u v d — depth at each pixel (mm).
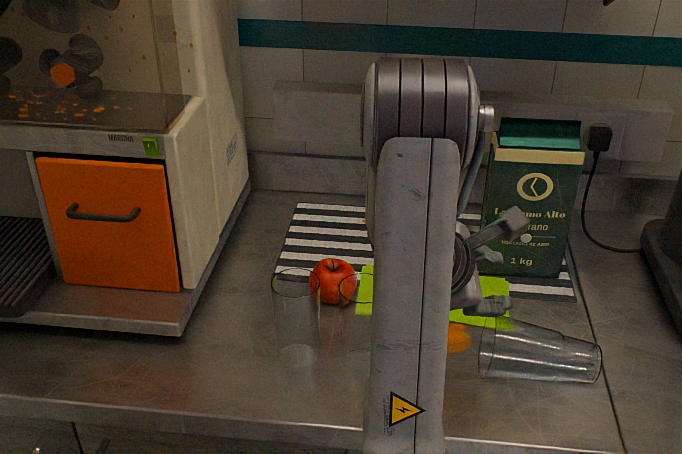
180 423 916
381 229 405
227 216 1206
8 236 1131
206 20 1015
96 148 942
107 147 939
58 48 1022
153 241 1001
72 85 962
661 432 888
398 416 437
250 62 1286
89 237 1010
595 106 1203
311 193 1400
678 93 1227
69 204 984
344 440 898
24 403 930
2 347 1007
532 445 868
